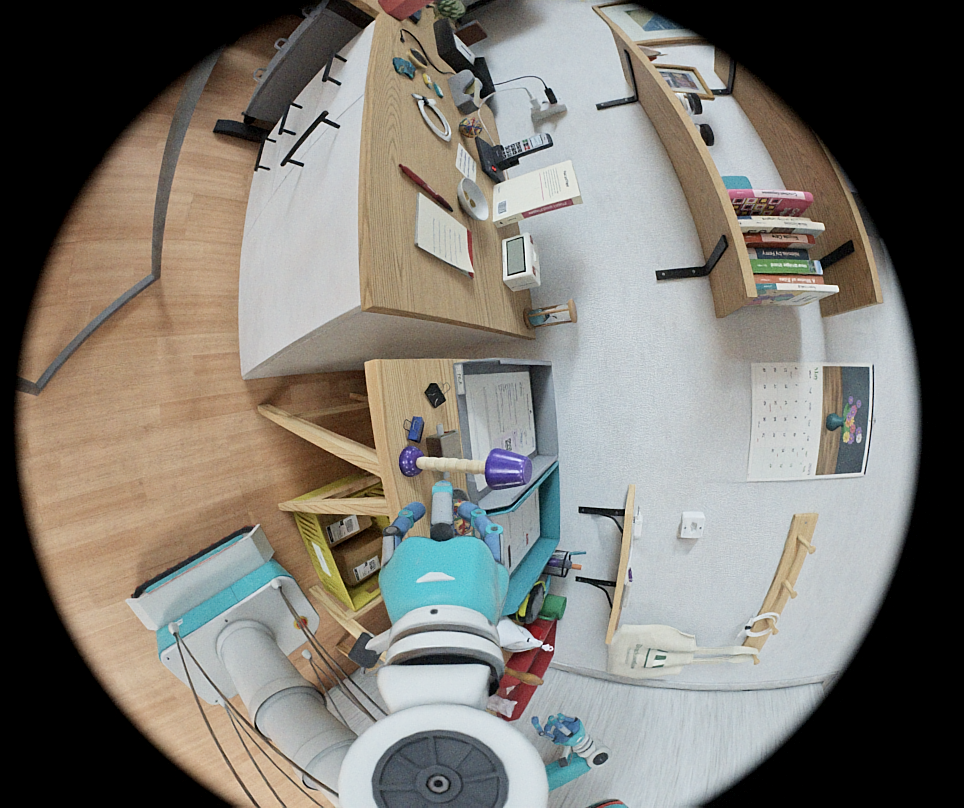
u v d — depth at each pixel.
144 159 0.264
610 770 0.391
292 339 0.440
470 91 0.426
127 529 0.390
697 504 0.588
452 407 0.462
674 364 0.581
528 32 0.435
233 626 0.440
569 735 0.367
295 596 0.619
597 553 0.766
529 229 0.708
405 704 0.071
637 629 0.636
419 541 0.160
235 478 0.704
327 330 0.408
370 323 0.417
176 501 0.535
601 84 0.433
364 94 0.260
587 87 0.460
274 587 0.561
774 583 0.435
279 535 0.810
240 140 0.525
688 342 0.551
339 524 0.915
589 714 0.647
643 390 0.636
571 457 0.772
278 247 0.450
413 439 0.384
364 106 0.264
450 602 0.128
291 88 0.431
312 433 0.560
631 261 0.584
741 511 0.516
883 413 0.221
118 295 0.358
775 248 0.292
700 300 0.512
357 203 0.302
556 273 0.699
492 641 0.114
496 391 0.577
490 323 0.534
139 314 0.428
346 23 0.237
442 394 0.418
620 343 0.647
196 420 0.606
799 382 0.391
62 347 0.229
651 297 0.579
